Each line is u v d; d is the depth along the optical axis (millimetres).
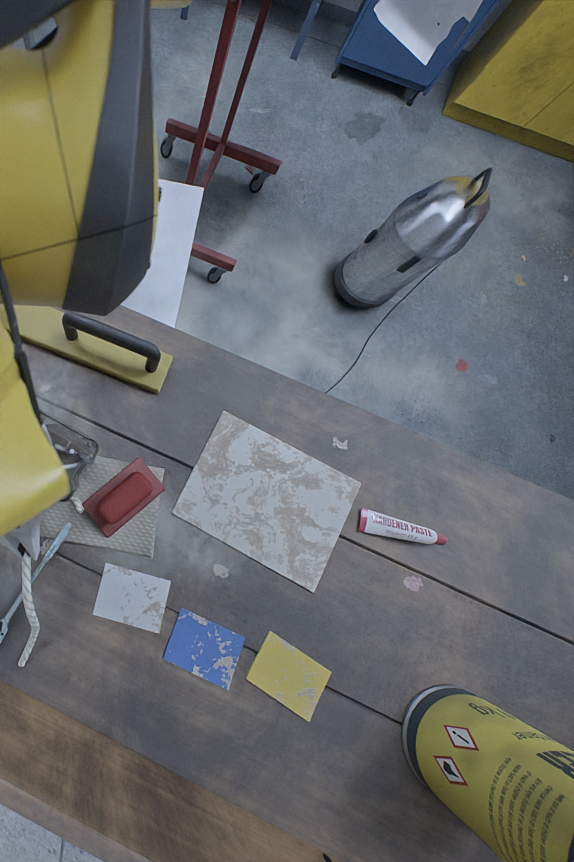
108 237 114
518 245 1408
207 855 267
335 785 336
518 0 1299
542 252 1402
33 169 98
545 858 228
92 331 344
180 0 236
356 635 358
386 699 348
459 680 351
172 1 238
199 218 1431
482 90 1377
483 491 381
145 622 357
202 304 1370
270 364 1330
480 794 269
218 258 1238
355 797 335
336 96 1526
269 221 1428
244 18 1597
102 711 347
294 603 363
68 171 100
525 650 355
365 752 341
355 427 393
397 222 1037
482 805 267
